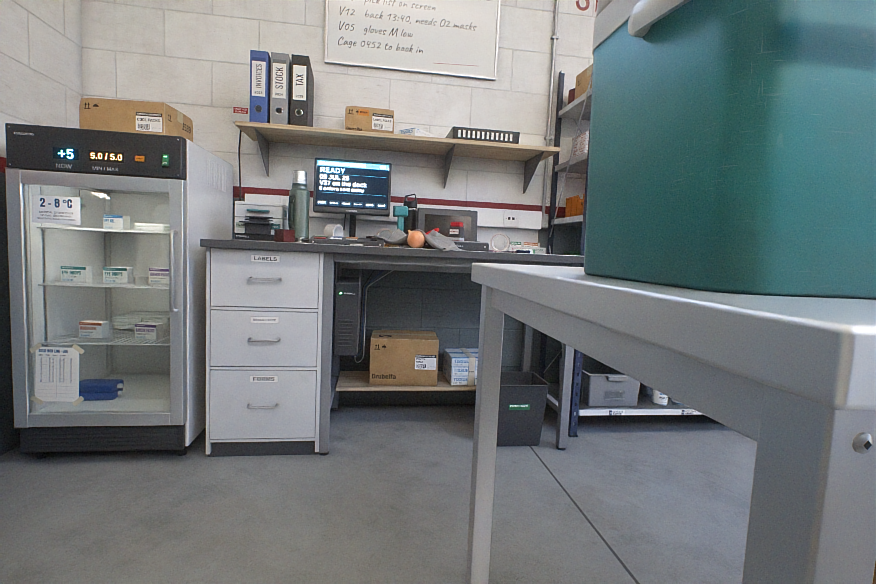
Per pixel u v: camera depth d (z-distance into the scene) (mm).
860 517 203
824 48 298
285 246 1778
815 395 186
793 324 196
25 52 1845
